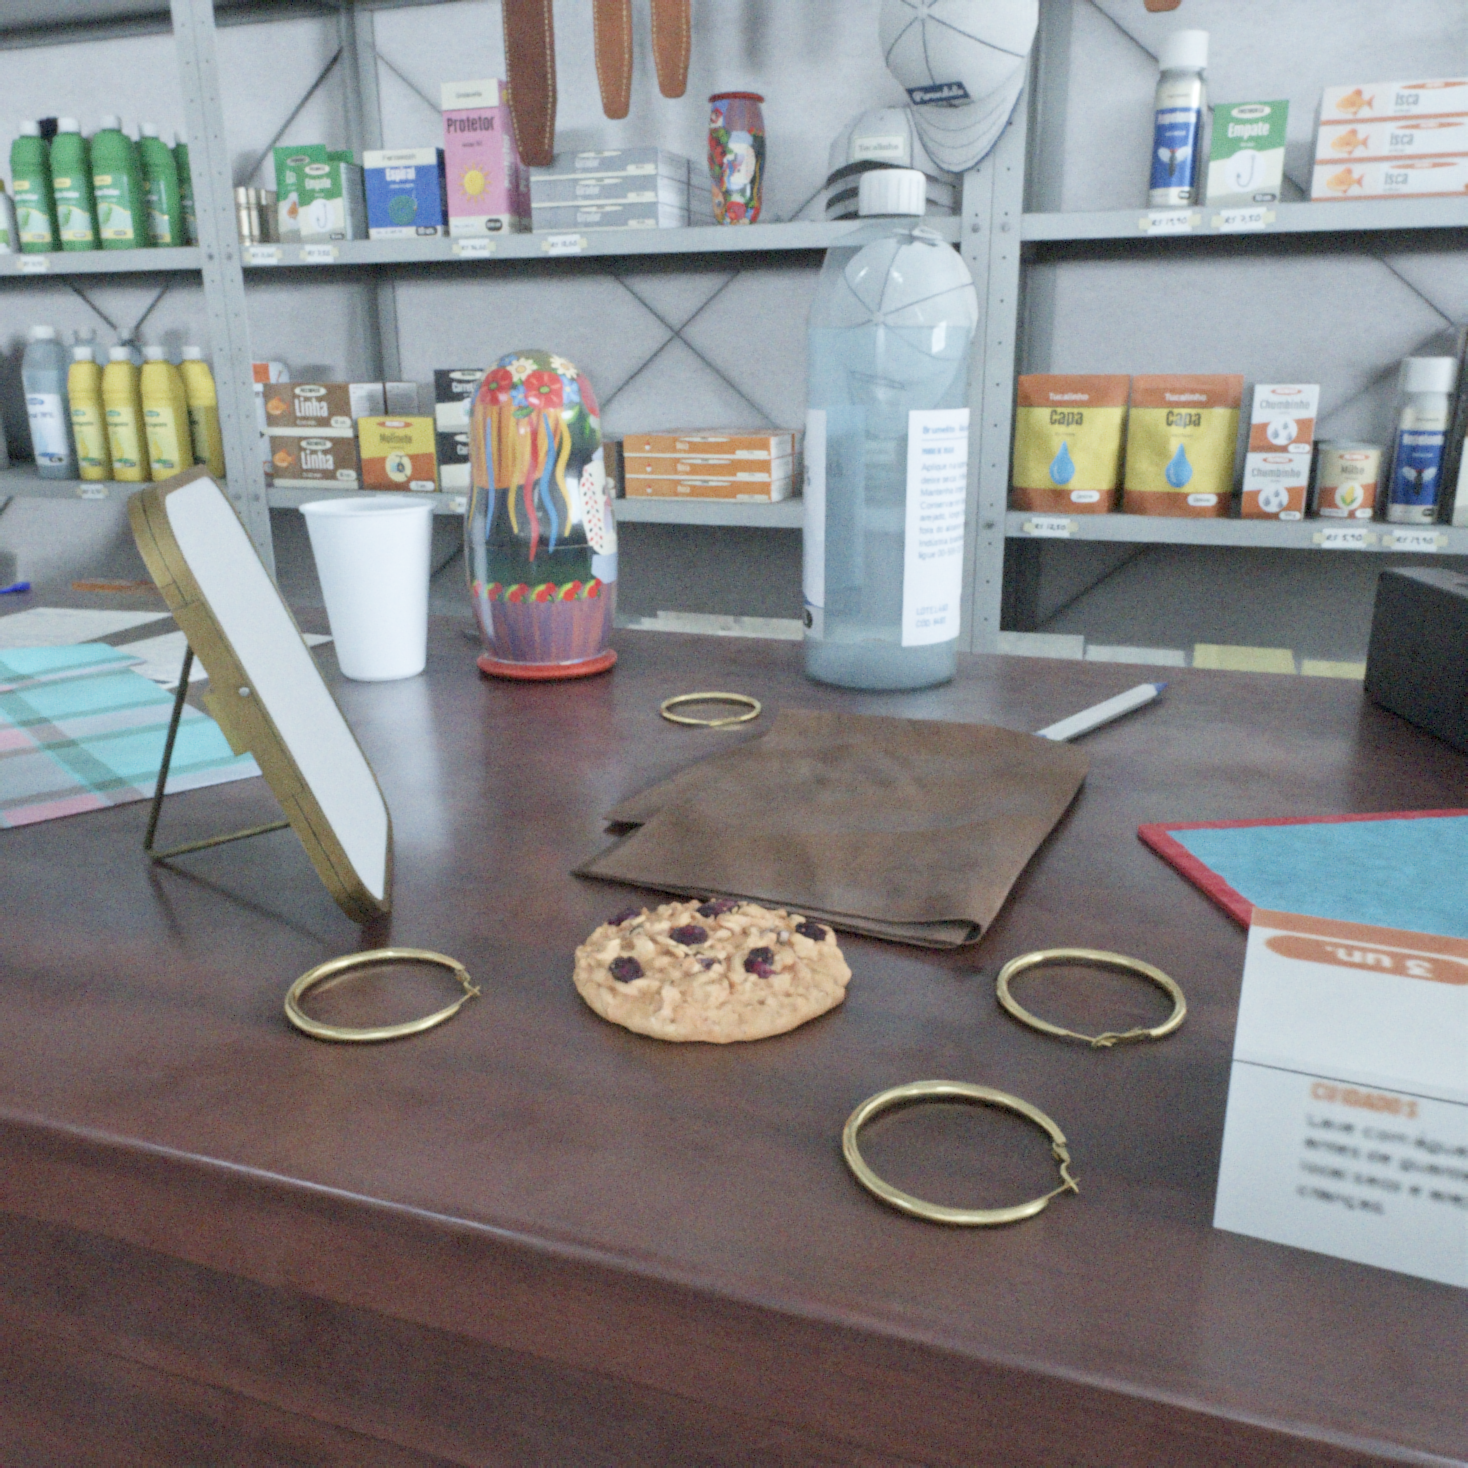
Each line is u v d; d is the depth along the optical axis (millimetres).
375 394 2013
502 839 460
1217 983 352
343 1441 335
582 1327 255
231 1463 353
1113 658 1703
